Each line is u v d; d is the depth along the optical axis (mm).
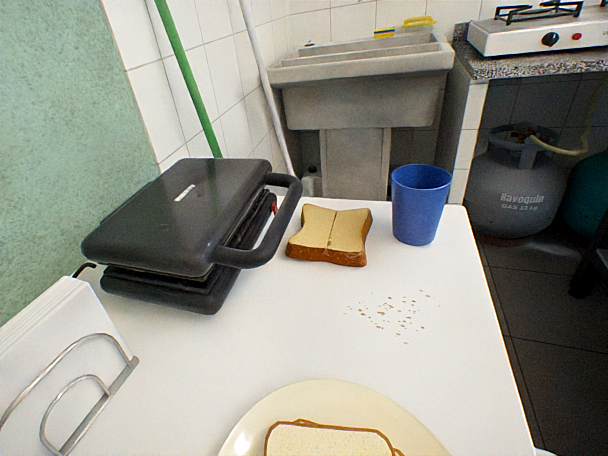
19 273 467
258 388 328
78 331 308
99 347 332
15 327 277
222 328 396
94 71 563
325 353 348
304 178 1756
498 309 1165
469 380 303
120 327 423
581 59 888
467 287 391
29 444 277
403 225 453
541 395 919
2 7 426
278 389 303
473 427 272
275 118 1113
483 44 1026
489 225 1351
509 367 307
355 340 355
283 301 417
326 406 293
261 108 1282
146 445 299
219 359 362
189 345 383
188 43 801
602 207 1199
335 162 1495
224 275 417
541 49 958
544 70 912
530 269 1291
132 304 454
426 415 284
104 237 410
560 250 1348
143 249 379
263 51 1264
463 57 1135
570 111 1379
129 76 628
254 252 366
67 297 299
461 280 401
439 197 412
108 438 310
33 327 274
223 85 981
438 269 421
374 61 1038
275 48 1389
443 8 1338
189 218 416
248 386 331
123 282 436
